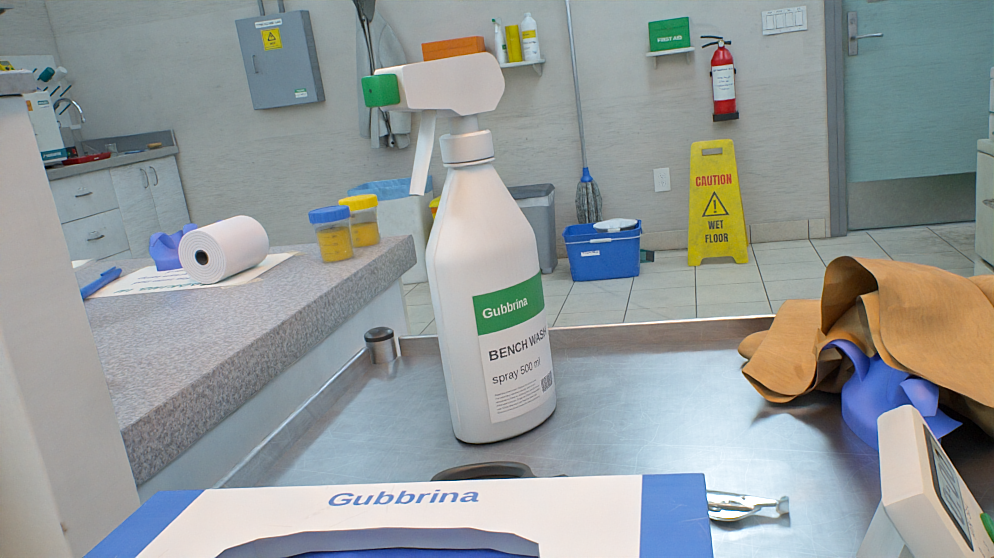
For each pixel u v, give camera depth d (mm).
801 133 4258
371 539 317
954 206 4303
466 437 519
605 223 4242
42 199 439
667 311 3502
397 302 1027
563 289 4053
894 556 282
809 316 575
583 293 3940
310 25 4582
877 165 4319
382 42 4426
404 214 4430
